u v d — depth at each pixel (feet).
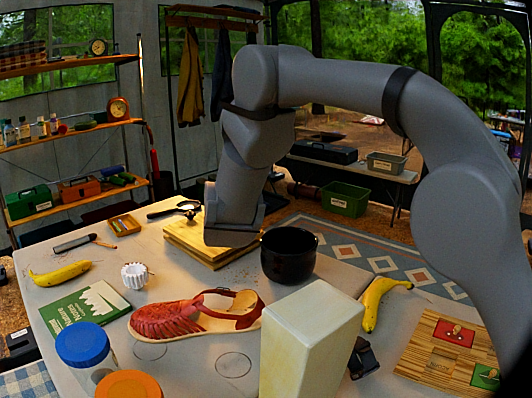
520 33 4.078
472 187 0.380
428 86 0.507
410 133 0.587
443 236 0.436
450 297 4.361
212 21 7.426
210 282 2.064
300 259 1.850
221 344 1.504
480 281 0.375
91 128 5.302
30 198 4.747
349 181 9.303
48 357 1.273
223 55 7.566
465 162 0.406
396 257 5.960
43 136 4.731
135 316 1.579
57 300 1.732
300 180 10.753
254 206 1.409
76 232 2.786
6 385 1.691
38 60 4.251
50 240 2.607
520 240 0.351
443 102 0.490
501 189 0.344
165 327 1.596
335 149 8.241
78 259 2.316
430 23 5.981
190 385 1.225
